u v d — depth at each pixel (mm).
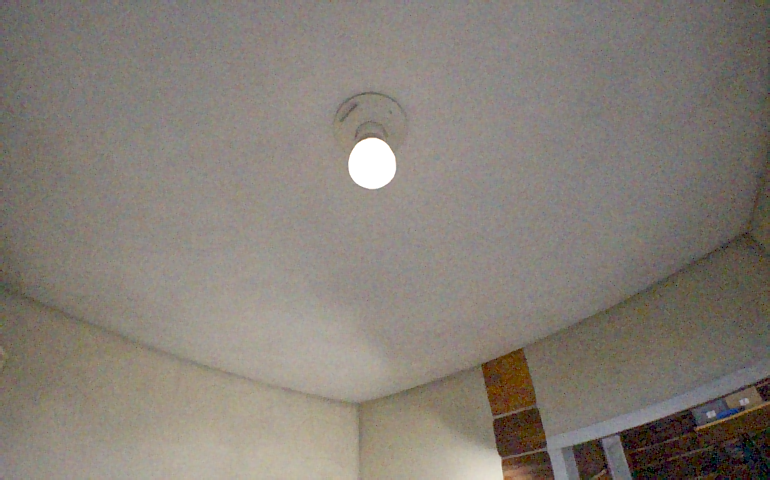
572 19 315
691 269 786
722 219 620
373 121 417
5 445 569
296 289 789
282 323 933
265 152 480
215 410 1192
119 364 990
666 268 800
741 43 288
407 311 895
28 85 315
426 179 538
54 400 747
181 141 446
